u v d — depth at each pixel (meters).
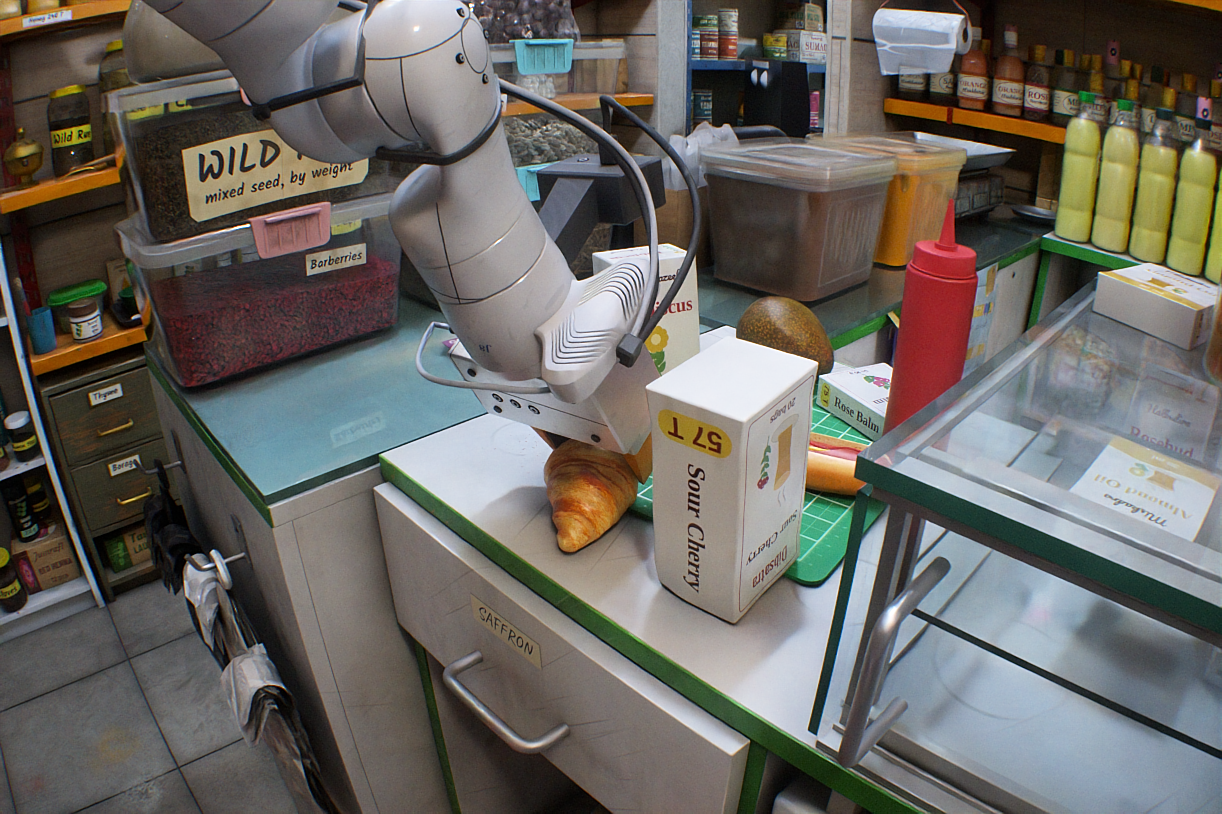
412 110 0.316
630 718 0.431
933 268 0.505
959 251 0.511
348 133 0.330
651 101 2.547
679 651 0.419
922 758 0.326
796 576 0.470
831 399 0.667
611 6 2.575
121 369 1.627
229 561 0.670
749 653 0.416
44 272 1.647
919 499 0.272
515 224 0.391
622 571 0.485
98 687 1.464
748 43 3.231
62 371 1.596
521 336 0.422
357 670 0.668
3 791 1.129
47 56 1.467
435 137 0.328
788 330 0.688
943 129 1.881
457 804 0.789
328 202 0.751
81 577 1.701
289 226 0.726
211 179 0.669
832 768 0.342
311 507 0.590
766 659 0.411
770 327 0.692
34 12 1.223
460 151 0.337
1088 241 1.385
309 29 0.267
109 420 1.636
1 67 1.346
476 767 0.792
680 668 0.406
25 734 1.286
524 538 0.517
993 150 1.477
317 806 0.719
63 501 1.586
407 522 0.577
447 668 0.538
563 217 0.459
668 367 0.658
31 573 1.597
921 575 0.286
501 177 0.374
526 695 0.521
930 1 1.774
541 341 0.425
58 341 1.570
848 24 1.577
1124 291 0.427
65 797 1.164
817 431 0.642
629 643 0.434
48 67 1.480
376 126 0.326
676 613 0.448
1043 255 1.422
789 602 0.454
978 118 1.590
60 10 1.246
